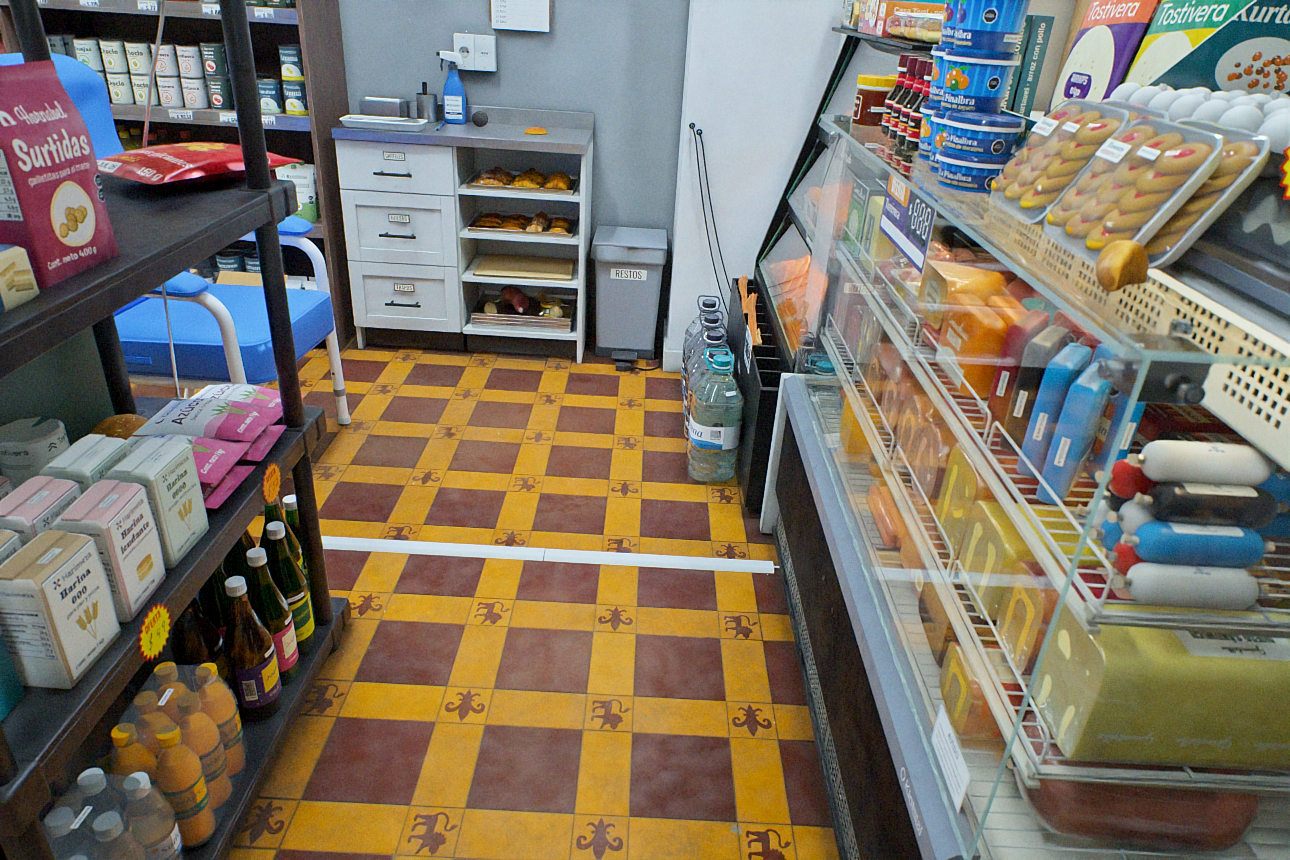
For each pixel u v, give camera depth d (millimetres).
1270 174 854
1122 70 1378
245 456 1489
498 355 3434
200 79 2964
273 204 1431
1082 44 1496
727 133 2984
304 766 1616
